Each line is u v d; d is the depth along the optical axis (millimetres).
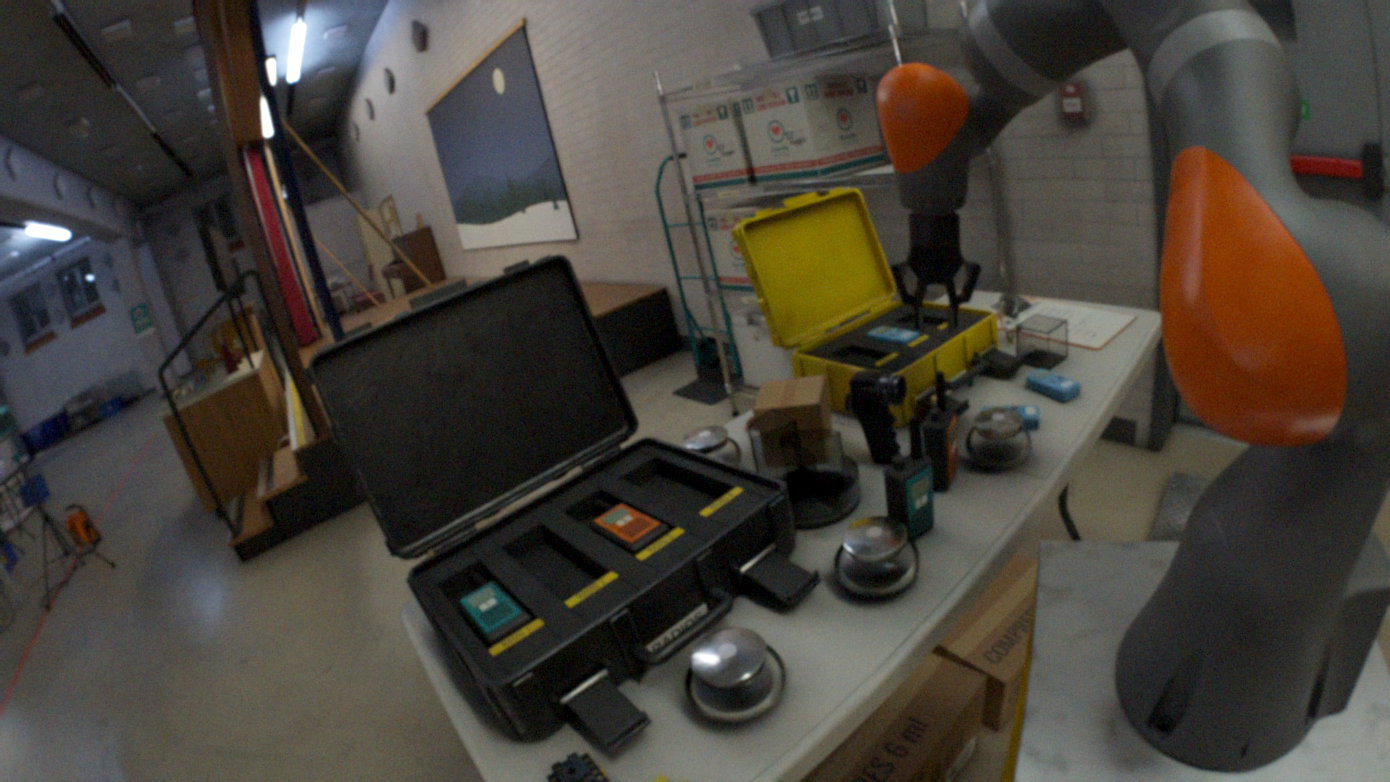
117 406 10184
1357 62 906
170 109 6057
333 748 1439
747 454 1046
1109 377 956
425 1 5273
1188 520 411
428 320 836
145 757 1363
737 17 2547
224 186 11544
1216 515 369
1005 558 690
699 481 862
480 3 4378
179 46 4504
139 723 1524
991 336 1102
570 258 4846
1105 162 1614
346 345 762
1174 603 403
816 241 1250
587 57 3569
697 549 693
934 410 782
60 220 5465
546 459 917
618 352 3803
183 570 2649
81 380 9941
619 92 3473
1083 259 1819
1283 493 317
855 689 553
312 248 2643
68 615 2333
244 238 12109
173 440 2936
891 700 1032
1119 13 388
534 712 552
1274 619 302
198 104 6497
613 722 546
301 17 5317
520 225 5336
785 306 1203
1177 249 325
